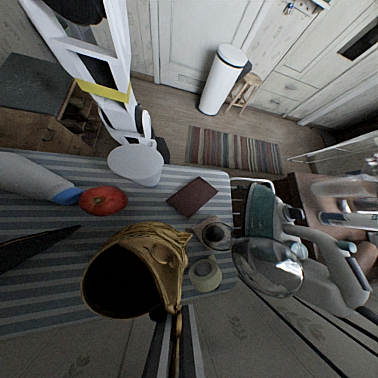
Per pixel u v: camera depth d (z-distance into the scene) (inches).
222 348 6.92
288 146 69.61
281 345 7.10
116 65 10.43
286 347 7.01
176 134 50.58
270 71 50.15
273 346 7.05
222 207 10.07
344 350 6.89
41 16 8.34
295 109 69.69
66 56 9.84
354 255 11.10
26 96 22.84
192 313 2.53
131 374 5.82
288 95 61.54
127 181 8.58
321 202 13.67
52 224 6.82
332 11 35.02
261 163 59.30
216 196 10.21
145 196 8.63
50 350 6.73
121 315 4.07
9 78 22.92
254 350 6.84
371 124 72.81
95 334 7.58
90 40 37.27
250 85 53.30
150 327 8.05
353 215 10.66
